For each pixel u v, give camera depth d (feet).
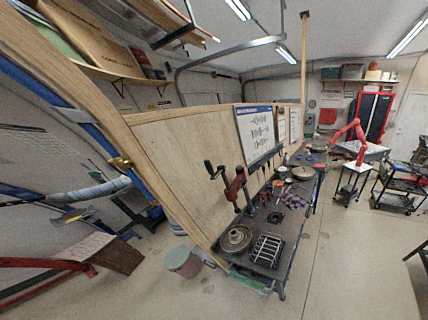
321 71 9.300
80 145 4.438
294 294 4.098
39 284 4.312
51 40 3.464
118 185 3.578
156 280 4.405
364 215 6.817
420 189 5.877
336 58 8.422
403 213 6.743
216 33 4.939
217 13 3.948
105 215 5.481
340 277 4.430
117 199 4.561
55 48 0.672
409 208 6.249
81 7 4.050
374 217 6.654
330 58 8.636
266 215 3.187
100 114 0.795
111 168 5.334
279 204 3.501
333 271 4.624
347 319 3.408
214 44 5.796
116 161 0.959
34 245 4.143
